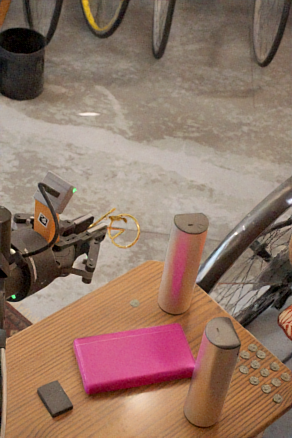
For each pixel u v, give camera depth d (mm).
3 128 2929
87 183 2779
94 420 1352
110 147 2927
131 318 1512
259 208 1806
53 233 973
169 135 3017
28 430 1324
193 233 1385
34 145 2884
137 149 2938
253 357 1483
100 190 2763
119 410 1371
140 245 2605
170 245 1433
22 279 935
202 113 3137
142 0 3675
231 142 3033
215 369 1258
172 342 1452
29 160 2825
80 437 1327
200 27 3574
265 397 1425
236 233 1803
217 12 3682
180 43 3464
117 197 2749
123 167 2860
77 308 1513
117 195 2755
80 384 1398
